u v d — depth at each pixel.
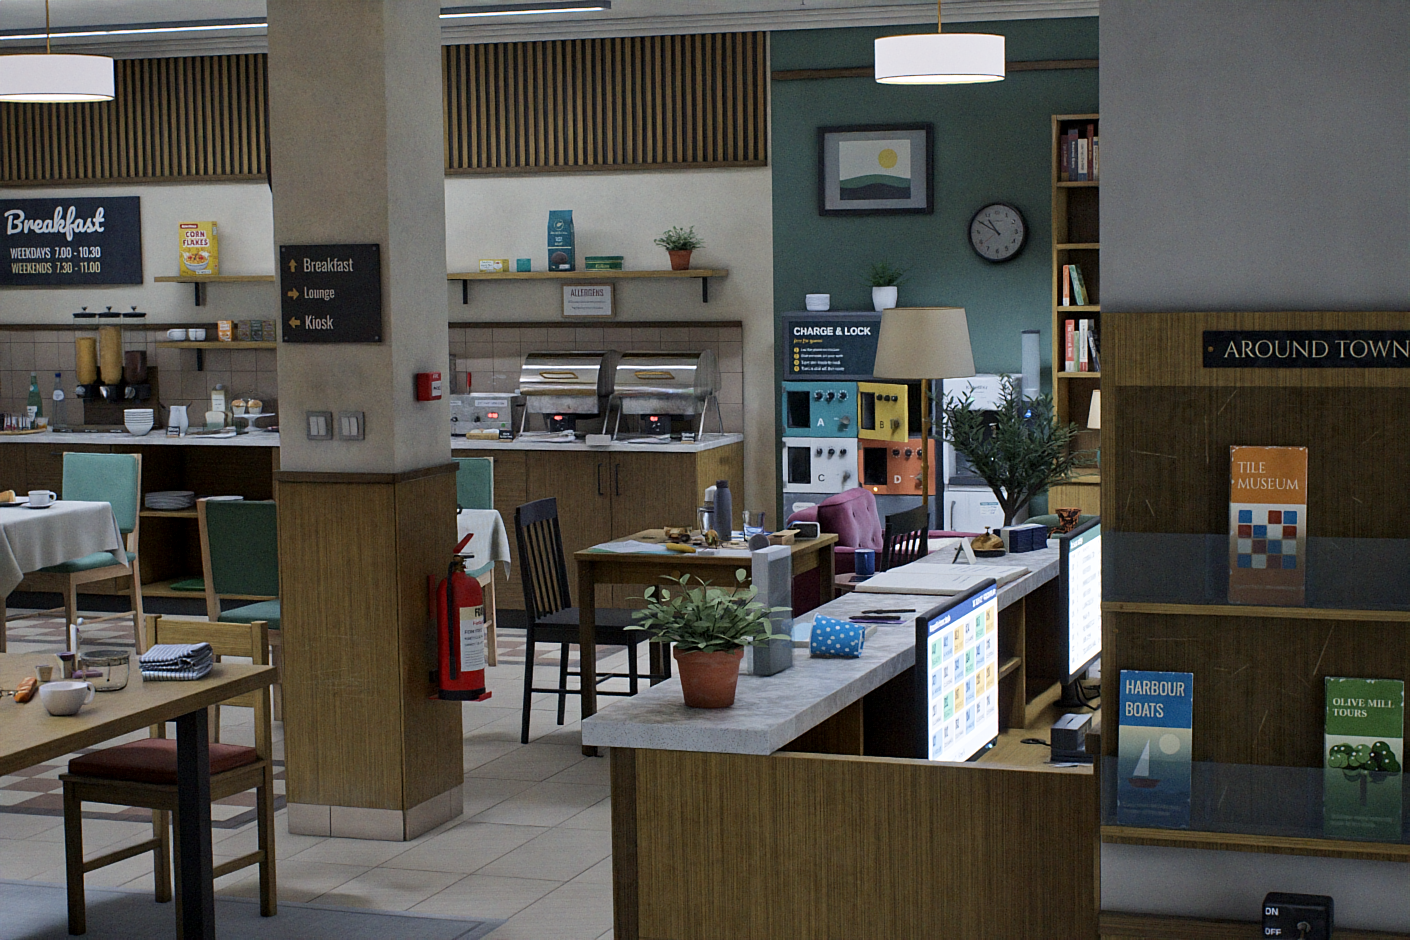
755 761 3.906
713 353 12.205
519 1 11.401
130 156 13.391
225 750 6.909
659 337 12.487
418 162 7.926
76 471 11.660
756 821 3.914
